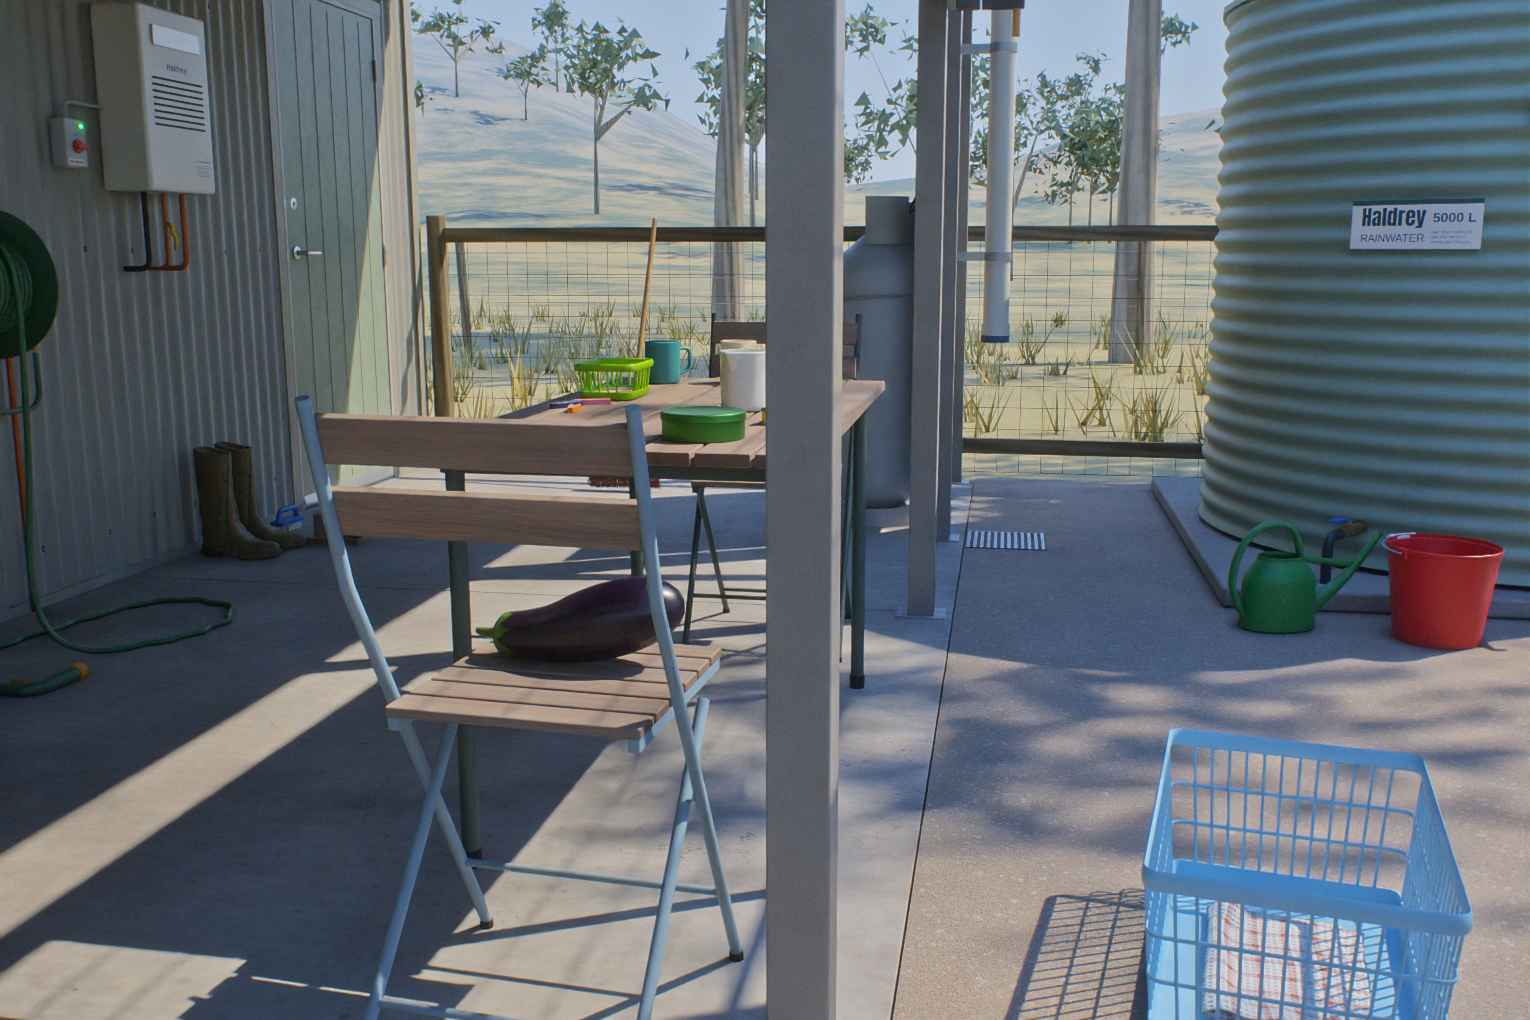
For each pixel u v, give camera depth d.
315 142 5.392
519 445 1.486
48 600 3.944
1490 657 3.433
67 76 3.956
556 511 1.514
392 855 2.301
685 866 2.261
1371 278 3.973
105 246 4.167
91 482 4.143
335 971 1.927
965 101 5.742
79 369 4.074
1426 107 3.791
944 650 3.497
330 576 4.302
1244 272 4.447
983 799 2.542
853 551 3.133
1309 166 4.094
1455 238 3.786
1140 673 3.306
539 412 2.505
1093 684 3.222
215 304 4.741
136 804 2.512
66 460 4.006
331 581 4.236
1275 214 4.238
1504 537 3.849
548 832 2.394
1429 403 3.899
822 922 1.535
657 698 1.709
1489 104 3.695
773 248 1.407
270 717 2.988
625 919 2.080
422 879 2.213
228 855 2.300
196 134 4.314
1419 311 3.881
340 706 3.062
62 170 3.970
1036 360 13.359
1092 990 1.879
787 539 1.461
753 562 4.498
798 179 1.390
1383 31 3.853
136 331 4.314
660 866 2.261
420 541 4.828
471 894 2.003
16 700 3.099
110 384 4.196
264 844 2.343
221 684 3.218
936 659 3.419
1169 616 3.828
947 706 3.066
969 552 4.653
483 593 4.086
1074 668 3.347
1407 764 2.062
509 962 1.953
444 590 4.131
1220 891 1.645
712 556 3.669
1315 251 4.119
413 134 6.260
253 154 4.979
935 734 2.941
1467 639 3.489
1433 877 1.831
